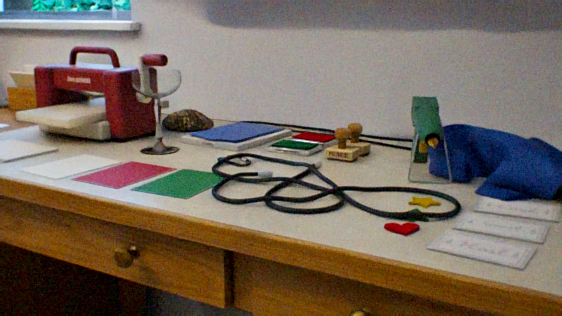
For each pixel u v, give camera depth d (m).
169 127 1.386
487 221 0.784
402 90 1.275
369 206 0.851
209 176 1.001
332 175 1.009
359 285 0.723
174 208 0.845
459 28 1.190
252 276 0.825
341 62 1.335
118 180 0.979
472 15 1.172
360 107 1.333
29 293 1.563
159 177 1.001
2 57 1.944
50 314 1.629
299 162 1.050
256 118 1.482
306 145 1.165
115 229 0.928
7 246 1.491
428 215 0.786
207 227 0.790
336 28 1.325
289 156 1.140
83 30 1.730
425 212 0.787
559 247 0.703
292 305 0.781
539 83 1.134
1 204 1.070
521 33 1.133
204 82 1.542
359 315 0.696
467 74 1.199
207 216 0.812
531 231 0.748
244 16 1.441
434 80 1.236
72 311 1.694
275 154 1.156
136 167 1.059
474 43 1.181
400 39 1.255
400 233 0.743
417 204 0.854
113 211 0.877
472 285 0.619
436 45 1.220
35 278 1.573
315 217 0.807
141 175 1.008
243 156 1.102
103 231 0.943
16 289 1.528
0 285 1.487
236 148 1.178
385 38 1.272
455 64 1.208
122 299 1.726
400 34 1.253
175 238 0.865
